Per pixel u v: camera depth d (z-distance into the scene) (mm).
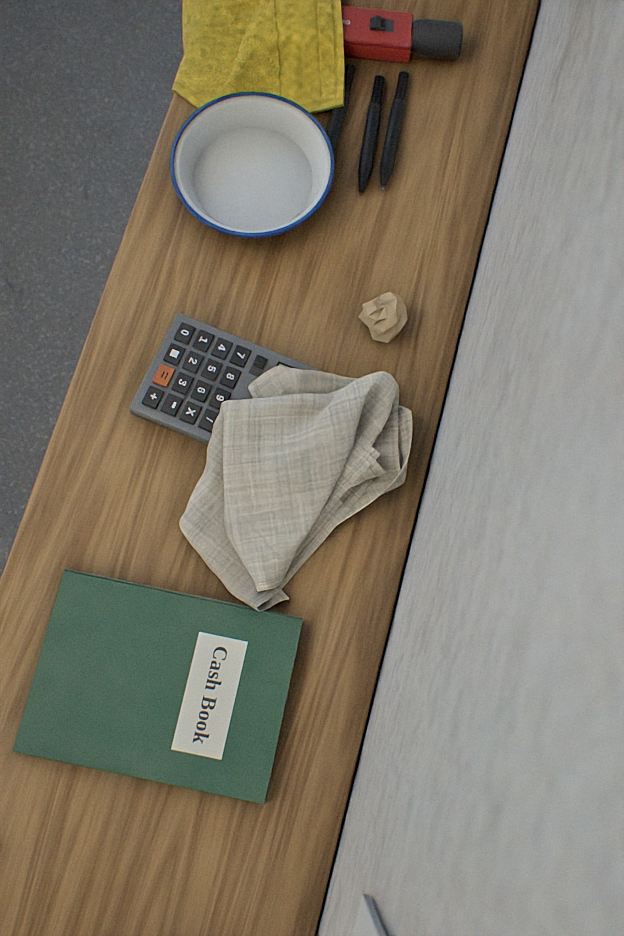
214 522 831
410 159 950
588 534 252
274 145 942
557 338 377
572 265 386
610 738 193
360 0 998
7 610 814
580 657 230
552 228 473
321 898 766
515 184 747
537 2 1008
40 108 1968
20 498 1749
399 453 863
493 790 284
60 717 778
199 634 801
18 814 771
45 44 2009
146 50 2017
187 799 780
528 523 337
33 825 770
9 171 1926
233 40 972
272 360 863
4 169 1927
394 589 835
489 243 855
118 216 1911
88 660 791
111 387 872
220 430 833
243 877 767
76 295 1861
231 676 793
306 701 806
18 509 1743
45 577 823
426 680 503
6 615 813
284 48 953
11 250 1880
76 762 769
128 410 866
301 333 895
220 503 836
